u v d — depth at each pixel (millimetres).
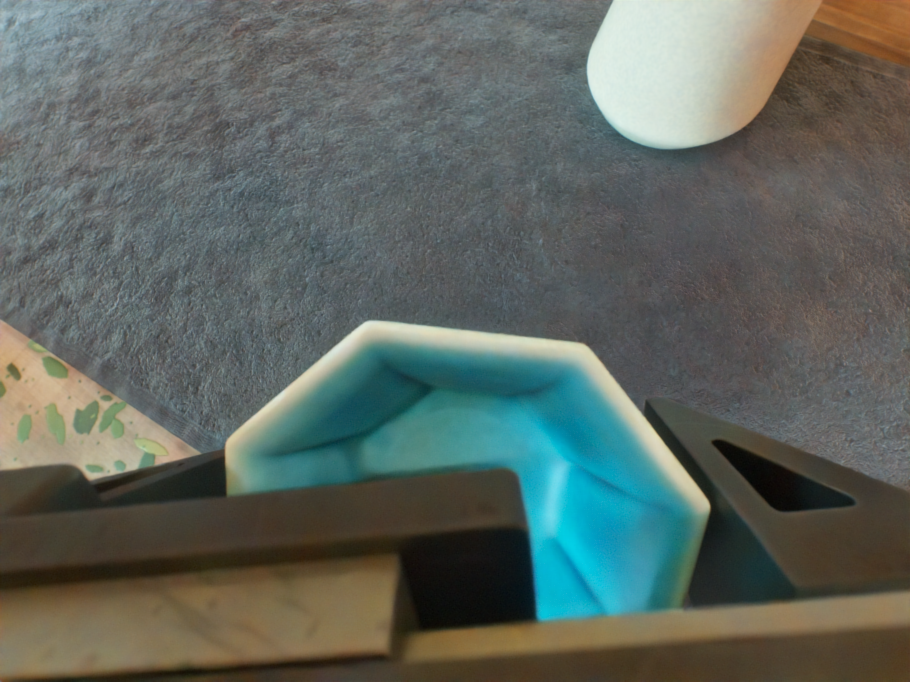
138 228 192
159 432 172
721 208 175
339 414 78
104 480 73
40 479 52
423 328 66
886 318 160
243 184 194
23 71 221
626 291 169
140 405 171
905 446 149
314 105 203
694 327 163
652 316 166
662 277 170
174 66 215
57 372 181
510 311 171
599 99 174
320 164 194
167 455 170
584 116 190
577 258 174
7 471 54
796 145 180
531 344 65
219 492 81
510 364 67
